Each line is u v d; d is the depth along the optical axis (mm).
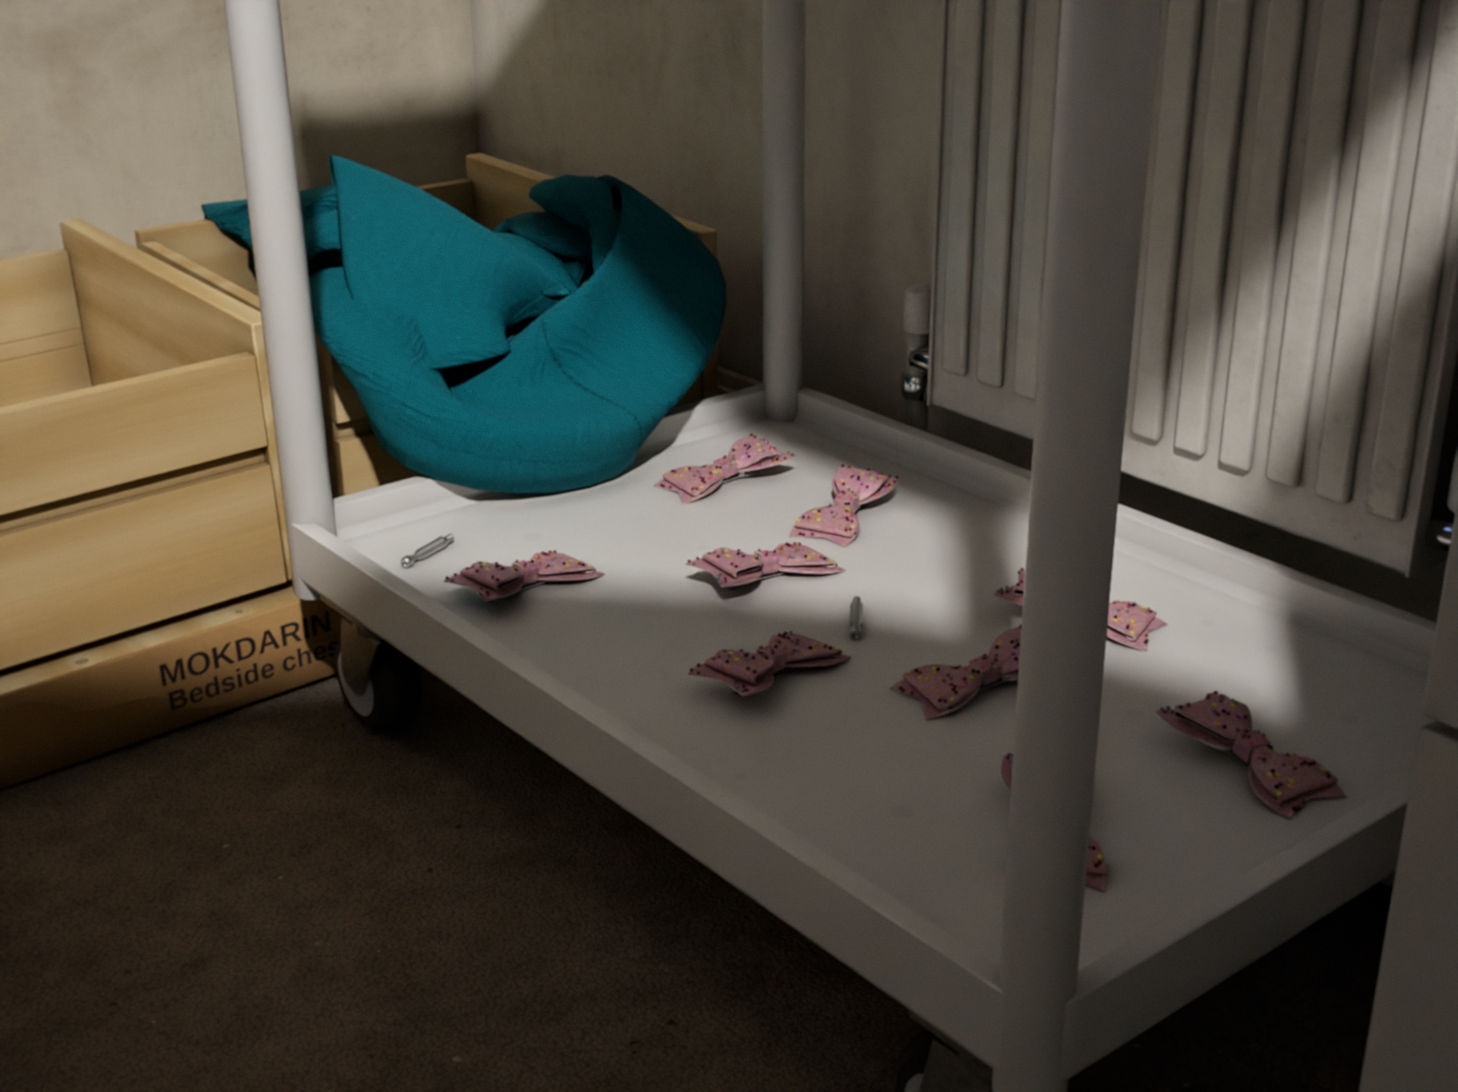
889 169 1336
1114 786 868
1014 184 1155
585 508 1192
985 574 1092
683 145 1523
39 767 1121
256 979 939
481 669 965
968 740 909
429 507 1186
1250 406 1051
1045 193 1130
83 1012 915
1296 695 950
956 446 1230
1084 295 569
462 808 1090
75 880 1023
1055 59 1096
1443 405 964
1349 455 1007
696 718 932
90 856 1045
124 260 1345
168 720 1168
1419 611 1081
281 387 1078
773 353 1325
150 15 1539
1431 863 603
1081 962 742
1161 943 717
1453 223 927
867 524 1164
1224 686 959
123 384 1144
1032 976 676
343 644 1150
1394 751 896
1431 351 956
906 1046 799
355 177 1233
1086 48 540
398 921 985
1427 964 616
